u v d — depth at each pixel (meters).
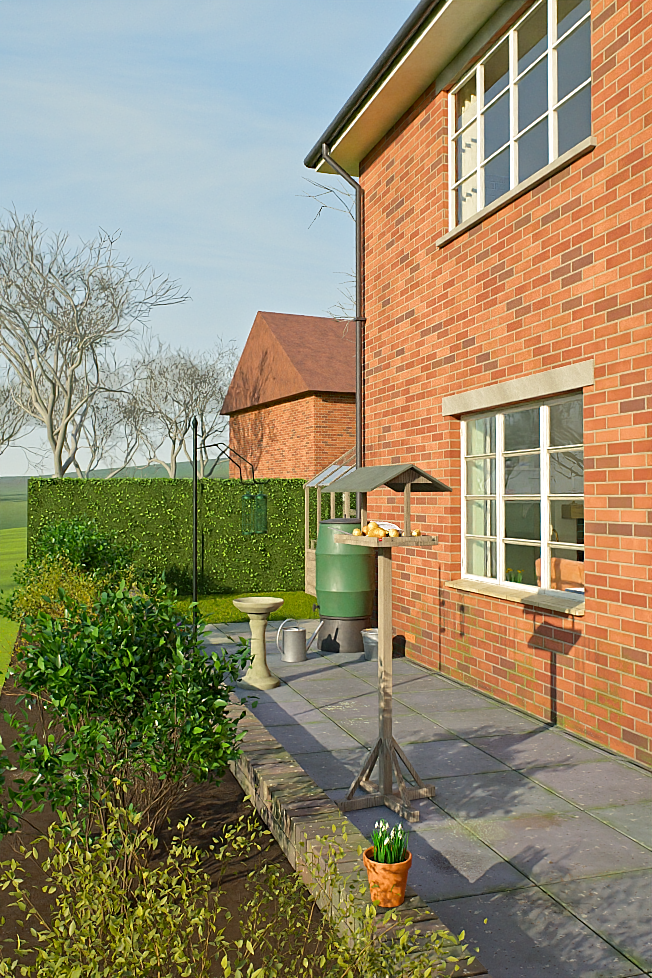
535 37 6.425
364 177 8.674
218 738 2.571
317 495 12.076
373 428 8.407
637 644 4.585
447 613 6.808
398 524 7.786
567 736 5.063
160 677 2.678
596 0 4.951
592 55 4.986
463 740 4.981
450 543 6.771
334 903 2.792
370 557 7.907
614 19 4.790
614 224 4.785
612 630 4.791
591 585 4.980
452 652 6.720
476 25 6.260
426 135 7.222
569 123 7.904
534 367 5.581
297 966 2.593
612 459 4.796
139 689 2.783
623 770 4.430
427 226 7.197
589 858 3.349
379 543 3.733
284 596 12.185
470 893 3.056
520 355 5.749
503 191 9.194
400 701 5.940
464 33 6.368
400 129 7.769
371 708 5.745
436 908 2.946
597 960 2.613
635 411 4.607
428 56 6.699
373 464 8.404
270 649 7.983
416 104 7.425
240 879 3.185
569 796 4.046
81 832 3.371
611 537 4.802
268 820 3.660
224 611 10.516
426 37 6.422
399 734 5.110
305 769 4.454
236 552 12.638
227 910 2.951
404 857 2.666
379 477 3.803
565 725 5.229
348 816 3.797
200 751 2.501
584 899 3.008
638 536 4.580
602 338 4.887
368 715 5.560
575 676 5.131
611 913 2.906
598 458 4.919
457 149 8.490
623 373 4.705
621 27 4.731
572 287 5.172
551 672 5.379
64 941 1.574
